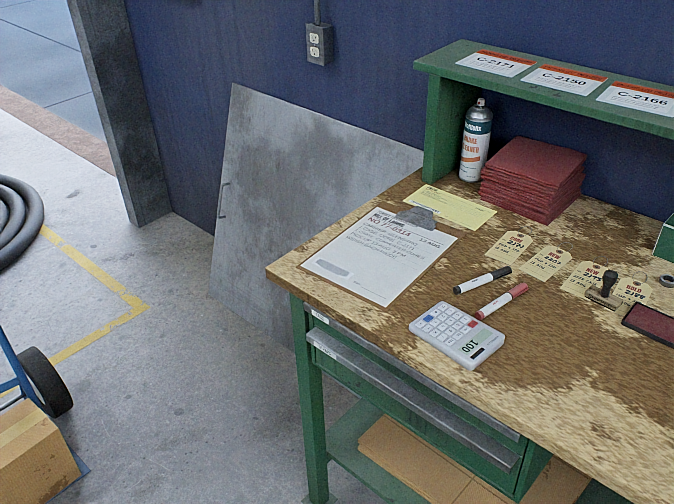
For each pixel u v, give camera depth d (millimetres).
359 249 1286
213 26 2141
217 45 2177
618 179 1379
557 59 1345
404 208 1418
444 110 1403
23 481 1710
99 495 1829
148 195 2949
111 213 3102
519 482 1051
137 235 2936
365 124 1852
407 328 1097
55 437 1739
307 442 1597
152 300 2545
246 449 1944
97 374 2221
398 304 1149
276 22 1910
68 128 3941
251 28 2006
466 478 1540
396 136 1787
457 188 1483
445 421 1078
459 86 1411
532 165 1349
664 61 1199
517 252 1266
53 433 1728
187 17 2222
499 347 1048
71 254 2825
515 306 1135
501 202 1394
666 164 1290
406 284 1189
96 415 2071
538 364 1018
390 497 1539
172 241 2887
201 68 2315
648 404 945
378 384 1161
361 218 1384
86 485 1857
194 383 2173
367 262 1249
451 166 1542
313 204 2056
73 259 2793
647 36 1199
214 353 2289
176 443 1970
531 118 1457
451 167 1544
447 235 1318
